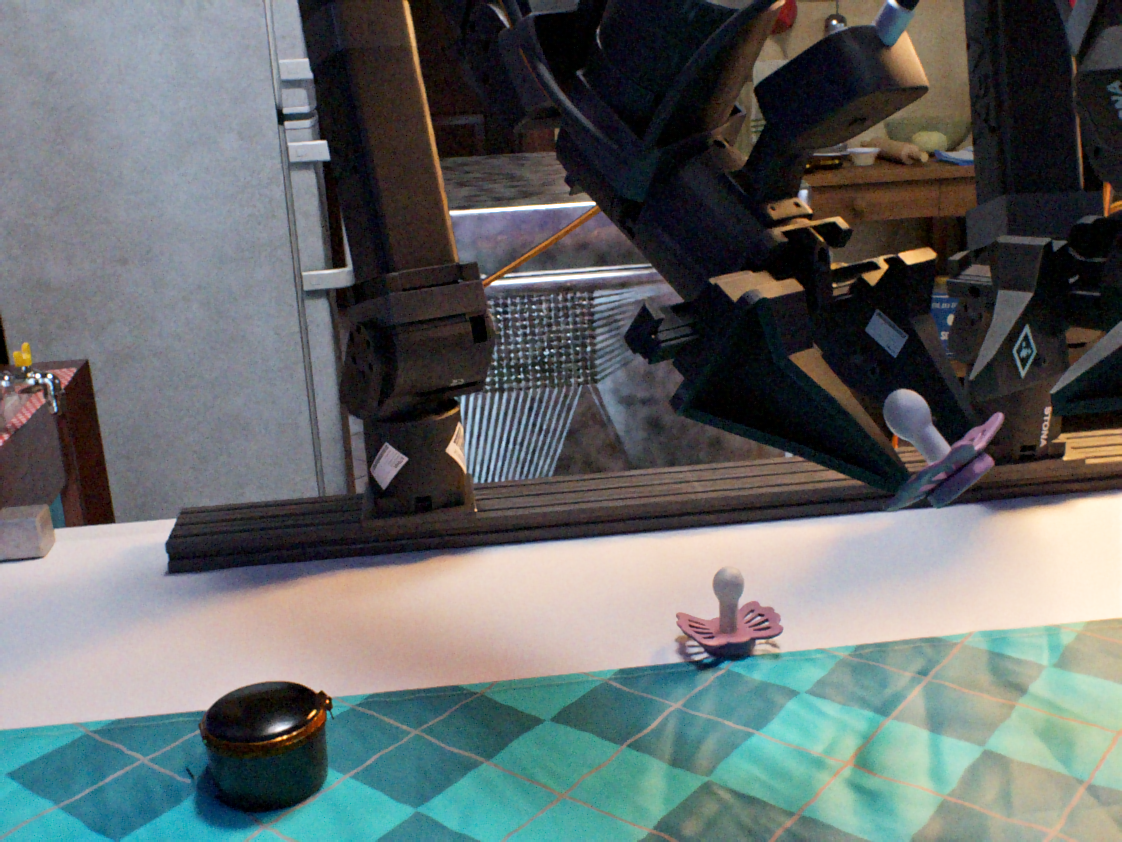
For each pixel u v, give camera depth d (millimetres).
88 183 2140
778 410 460
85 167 2132
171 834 505
